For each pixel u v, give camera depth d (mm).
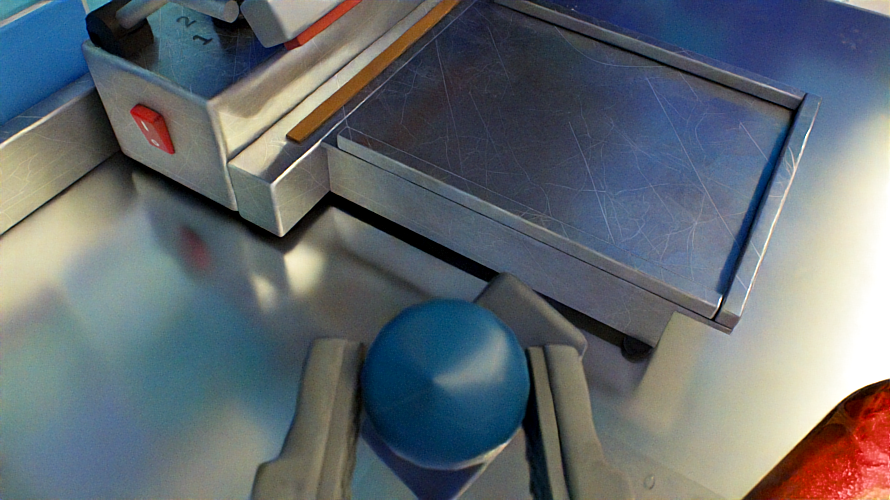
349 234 491
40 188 482
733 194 452
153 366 414
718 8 721
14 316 431
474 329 129
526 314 175
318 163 473
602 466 120
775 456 401
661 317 413
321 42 483
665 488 385
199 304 445
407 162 436
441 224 464
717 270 409
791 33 698
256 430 392
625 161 467
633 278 395
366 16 520
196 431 390
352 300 454
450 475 169
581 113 497
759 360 443
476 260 470
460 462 128
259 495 112
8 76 448
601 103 506
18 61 450
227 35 457
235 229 487
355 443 134
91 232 478
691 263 411
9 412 390
